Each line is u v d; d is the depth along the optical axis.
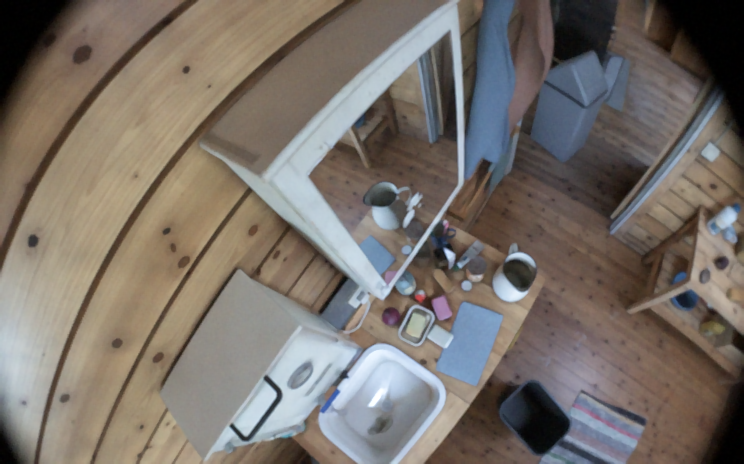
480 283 1.017
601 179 1.807
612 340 1.457
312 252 0.688
